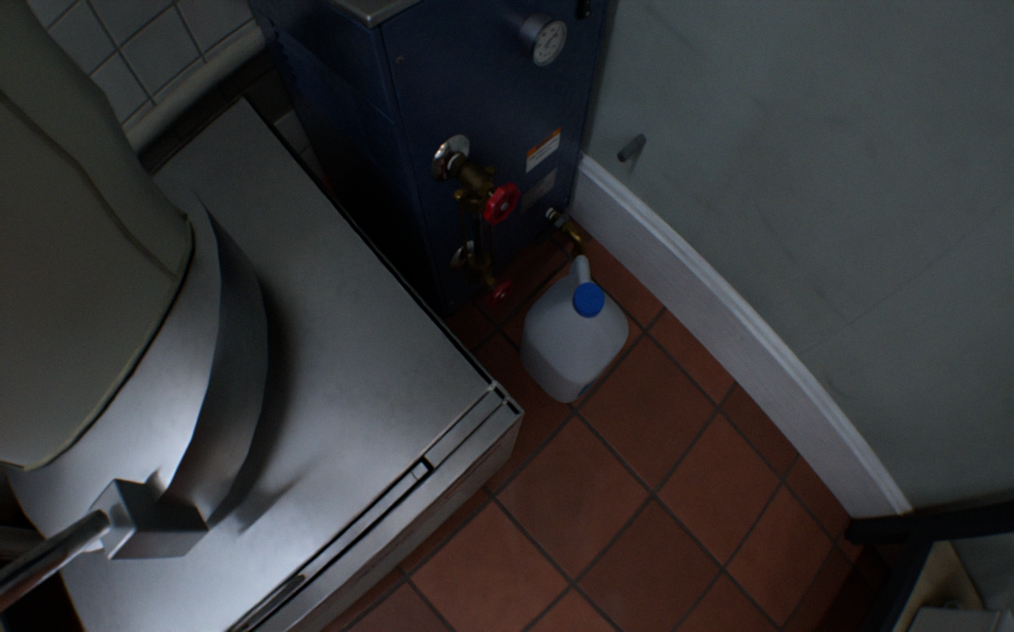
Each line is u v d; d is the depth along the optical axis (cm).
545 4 41.8
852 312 49.4
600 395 82.0
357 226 45.2
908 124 28.9
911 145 29.9
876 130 32.9
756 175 51.9
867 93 31.4
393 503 35.5
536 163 66.8
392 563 56.7
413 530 40.1
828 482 71.0
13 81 12.1
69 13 35.7
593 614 67.7
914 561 42.3
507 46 42.9
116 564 32.5
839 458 64.6
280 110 79.9
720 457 76.4
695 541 71.2
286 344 40.8
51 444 24.2
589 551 72.0
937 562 41.1
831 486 70.6
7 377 17.6
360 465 36.7
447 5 33.6
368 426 37.9
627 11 51.1
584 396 82.1
